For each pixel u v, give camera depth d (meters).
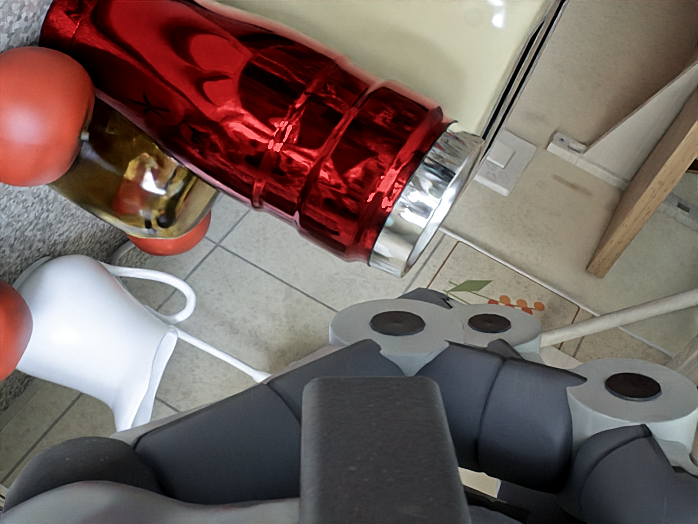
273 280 0.764
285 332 0.736
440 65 0.466
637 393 0.140
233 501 0.126
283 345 0.729
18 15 0.396
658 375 0.146
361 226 0.389
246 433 0.130
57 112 0.370
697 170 0.814
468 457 0.149
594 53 1.081
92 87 0.398
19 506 0.109
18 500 0.117
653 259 0.894
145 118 0.409
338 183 0.383
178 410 0.674
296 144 0.386
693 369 0.683
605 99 1.031
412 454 0.084
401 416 0.090
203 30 0.397
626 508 0.120
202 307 0.732
